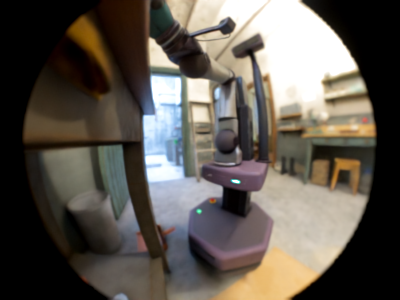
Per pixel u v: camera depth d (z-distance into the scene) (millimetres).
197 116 1970
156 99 5105
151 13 85
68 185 376
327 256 216
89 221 330
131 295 137
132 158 286
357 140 503
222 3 1036
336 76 700
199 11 1255
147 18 59
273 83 1888
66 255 156
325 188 861
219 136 433
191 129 1934
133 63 111
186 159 1926
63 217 275
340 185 783
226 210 590
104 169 665
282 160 1641
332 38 562
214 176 411
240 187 339
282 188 1164
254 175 314
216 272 304
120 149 1040
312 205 681
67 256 157
